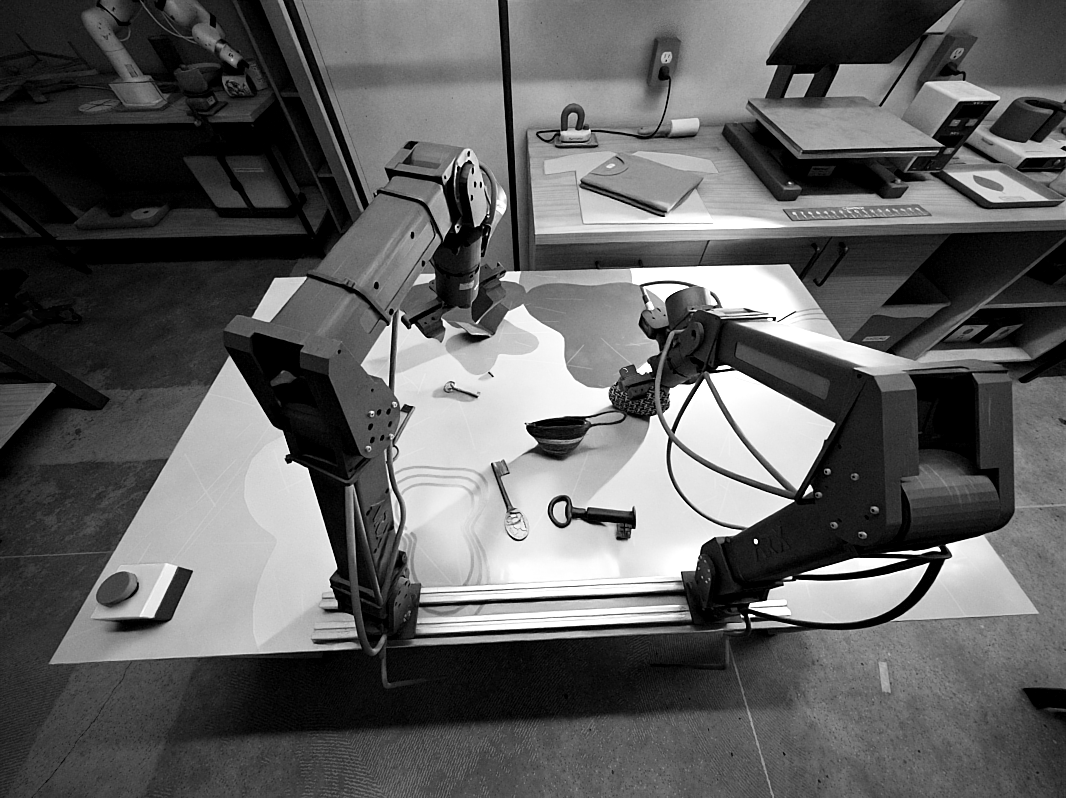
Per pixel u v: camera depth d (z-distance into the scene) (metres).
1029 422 1.580
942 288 1.474
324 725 1.016
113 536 1.306
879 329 1.501
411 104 1.324
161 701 1.045
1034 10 1.202
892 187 1.071
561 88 1.307
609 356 0.853
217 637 0.538
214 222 2.124
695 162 1.231
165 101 1.651
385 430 0.321
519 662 1.097
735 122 1.326
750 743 0.995
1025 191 1.113
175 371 1.742
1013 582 0.580
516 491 0.666
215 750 0.987
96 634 0.540
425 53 1.216
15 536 1.306
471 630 0.526
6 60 1.740
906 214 1.041
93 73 1.738
